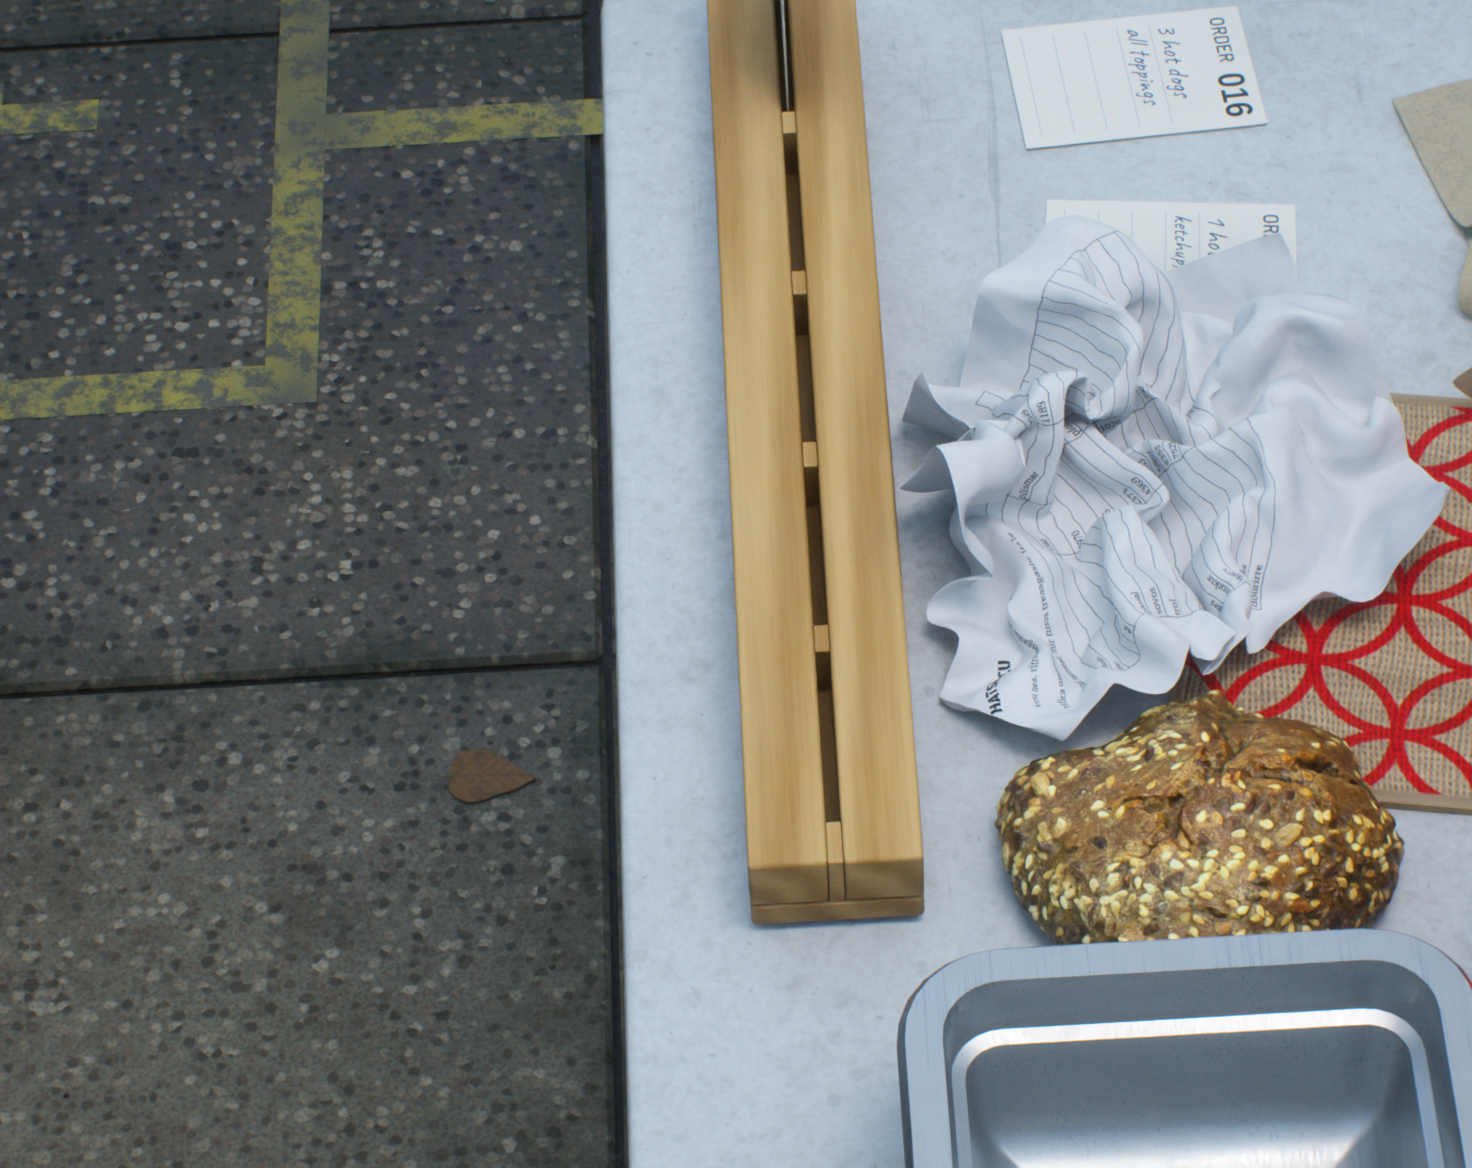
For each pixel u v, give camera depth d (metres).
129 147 2.600
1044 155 1.522
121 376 2.482
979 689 1.370
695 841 1.340
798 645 1.345
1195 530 1.399
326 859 2.262
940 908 1.320
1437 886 1.319
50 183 2.583
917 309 1.478
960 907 1.320
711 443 1.443
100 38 2.665
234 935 2.233
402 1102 2.165
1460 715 1.355
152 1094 2.174
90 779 2.300
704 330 1.475
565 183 2.567
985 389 1.445
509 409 2.455
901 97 1.543
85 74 2.642
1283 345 1.416
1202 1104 1.258
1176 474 1.397
